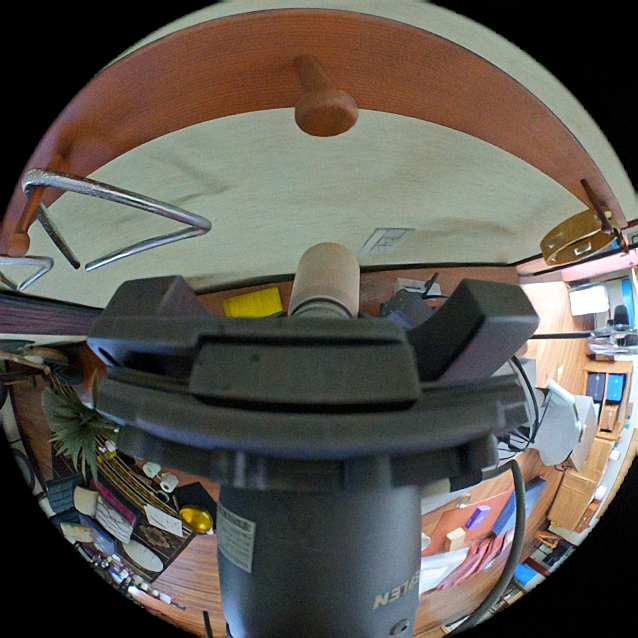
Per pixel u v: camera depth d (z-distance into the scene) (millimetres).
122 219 165
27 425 688
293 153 156
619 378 906
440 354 50
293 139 139
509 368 260
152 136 78
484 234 377
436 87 71
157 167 123
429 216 302
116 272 279
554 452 664
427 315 313
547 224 289
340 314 127
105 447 794
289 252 398
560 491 1363
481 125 95
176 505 966
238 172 166
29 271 121
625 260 611
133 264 278
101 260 152
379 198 248
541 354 1403
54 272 173
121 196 90
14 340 315
